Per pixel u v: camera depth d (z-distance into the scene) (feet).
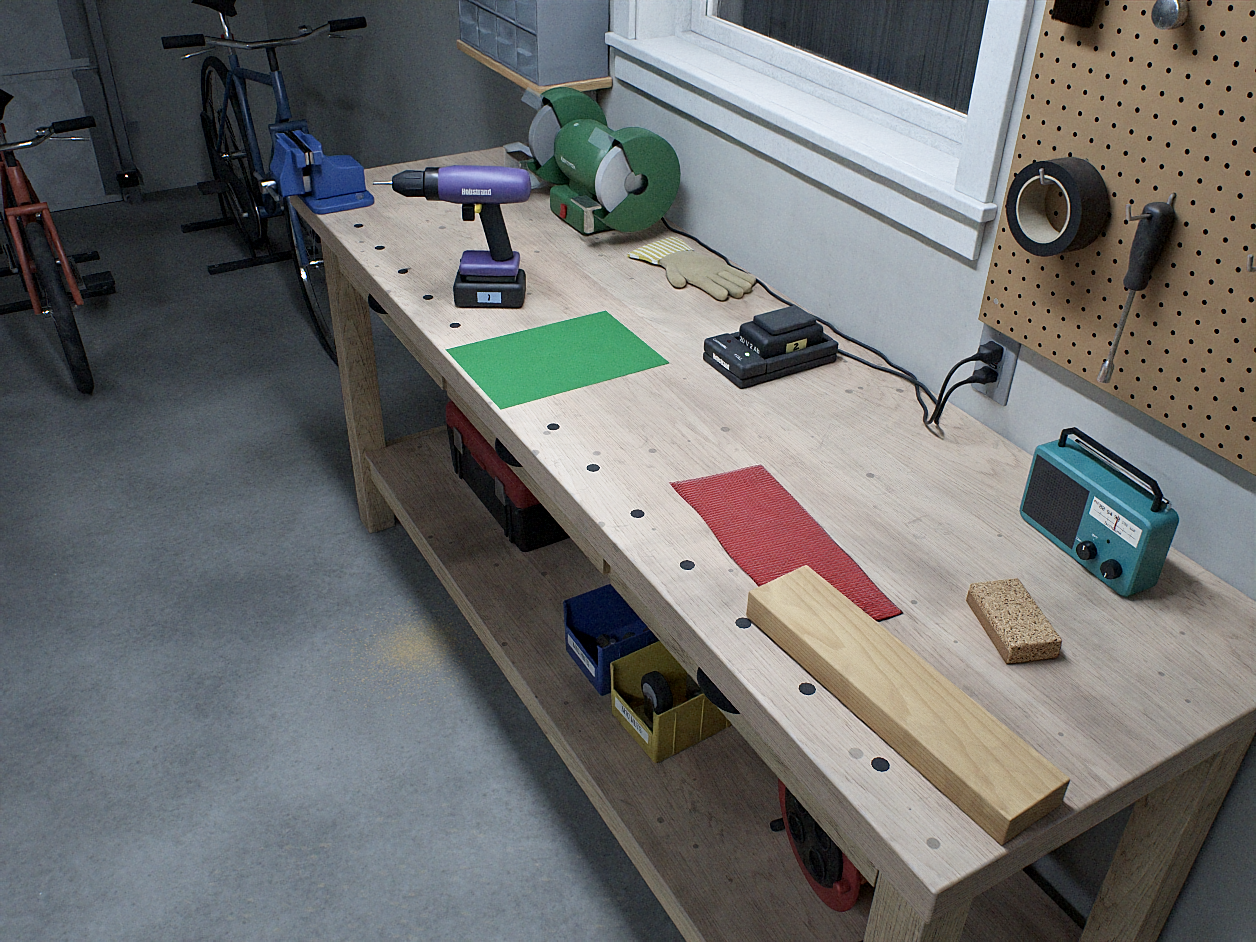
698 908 5.719
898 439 5.402
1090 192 4.419
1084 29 4.392
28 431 10.617
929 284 5.623
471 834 7.019
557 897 6.668
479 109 9.855
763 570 4.554
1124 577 4.443
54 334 12.181
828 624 4.121
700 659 4.305
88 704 7.828
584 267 6.916
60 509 9.641
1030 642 4.123
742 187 6.776
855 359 6.023
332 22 10.938
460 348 6.034
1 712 7.749
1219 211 4.115
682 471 5.138
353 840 6.962
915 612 4.385
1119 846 5.036
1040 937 5.631
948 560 4.654
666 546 4.686
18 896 6.590
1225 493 4.497
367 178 8.064
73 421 10.777
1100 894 5.227
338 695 7.952
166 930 6.434
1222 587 4.553
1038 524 4.811
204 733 7.638
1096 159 4.504
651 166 6.928
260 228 12.554
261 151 16.085
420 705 7.893
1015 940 5.614
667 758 6.516
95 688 7.953
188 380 11.453
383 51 11.570
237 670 8.129
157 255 13.897
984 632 4.301
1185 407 4.460
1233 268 4.128
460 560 7.942
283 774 7.368
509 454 5.868
